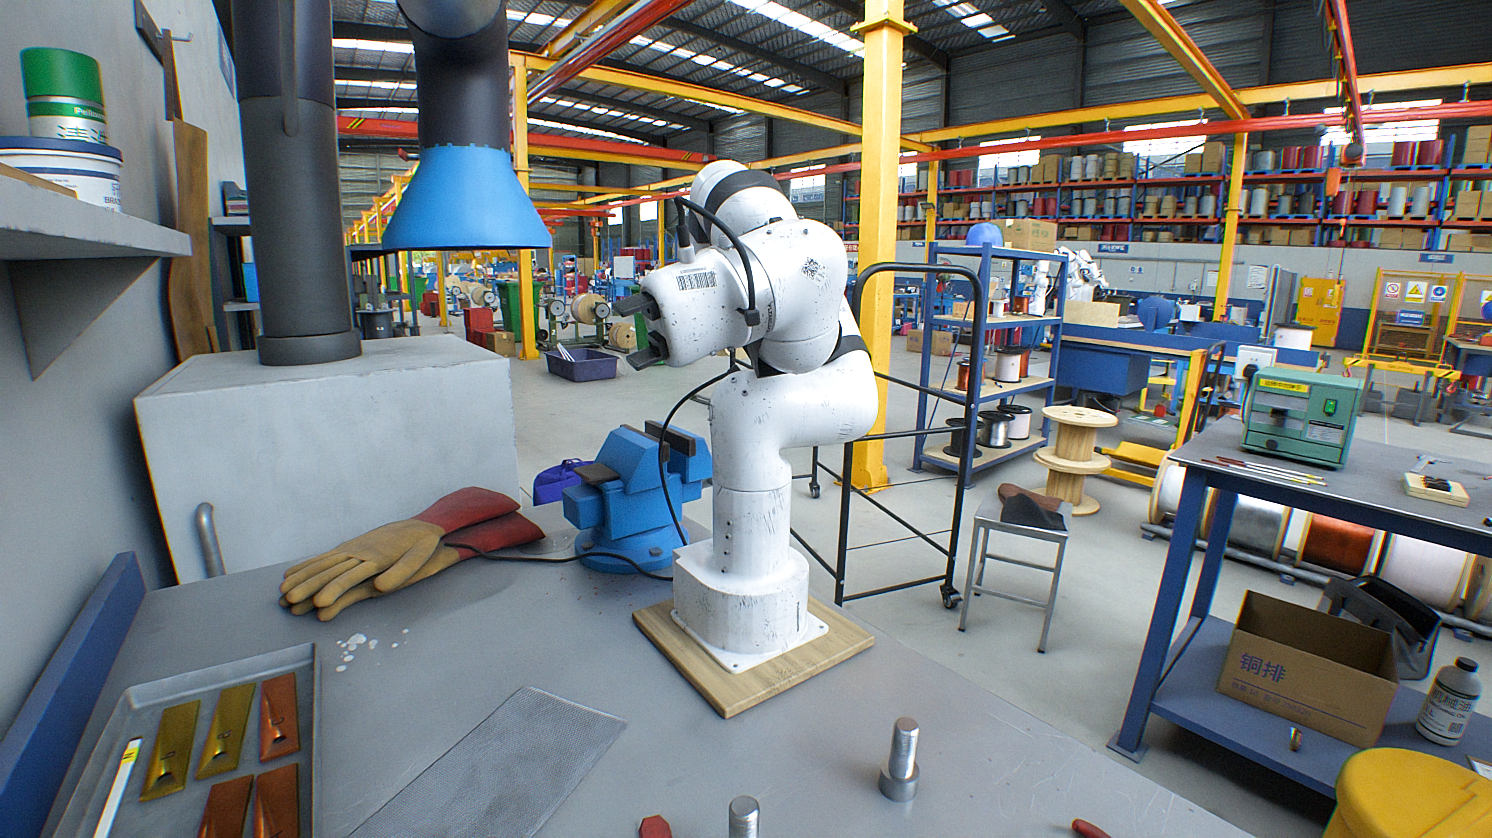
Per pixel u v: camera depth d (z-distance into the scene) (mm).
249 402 802
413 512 988
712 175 590
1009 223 3597
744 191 508
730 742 485
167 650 544
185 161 1163
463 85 905
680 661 574
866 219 3093
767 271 411
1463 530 871
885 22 2745
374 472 935
